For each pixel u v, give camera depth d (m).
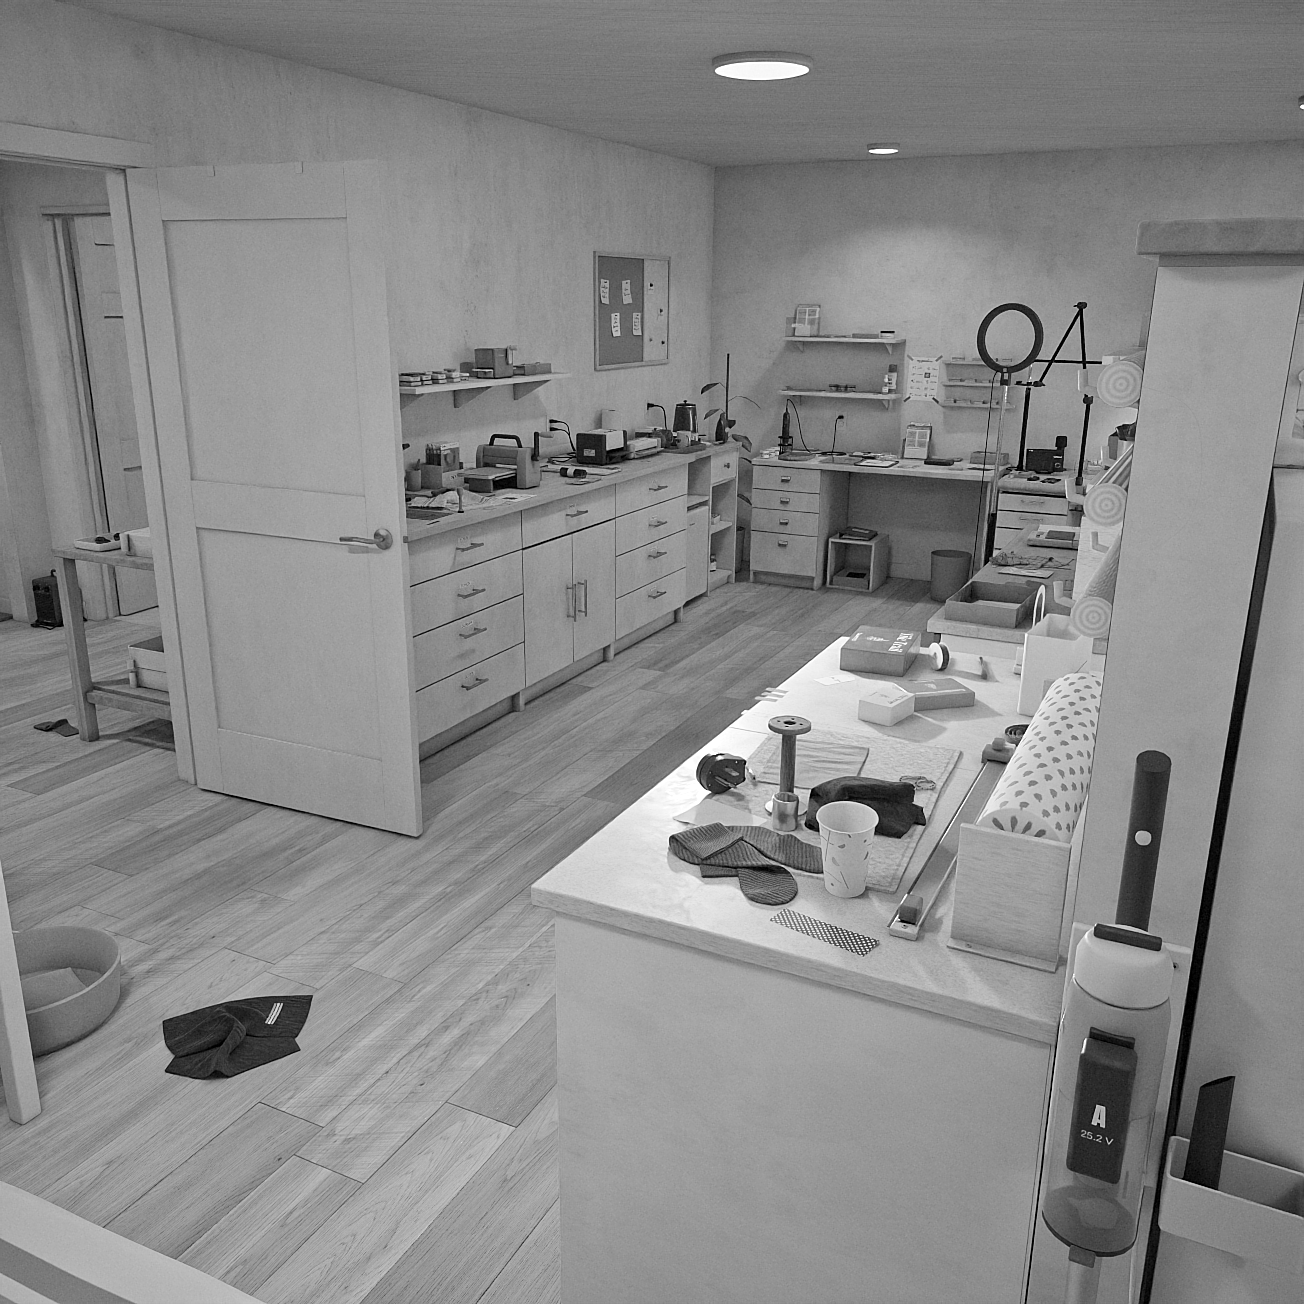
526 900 3.396
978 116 5.150
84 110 3.401
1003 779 1.566
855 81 4.333
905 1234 1.494
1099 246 6.390
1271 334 1.062
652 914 1.546
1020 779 1.525
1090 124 5.378
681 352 7.158
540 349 5.733
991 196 6.565
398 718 3.660
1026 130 5.574
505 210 5.315
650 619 5.910
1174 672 1.173
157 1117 2.498
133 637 5.938
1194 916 1.227
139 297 3.694
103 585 6.214
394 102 4.562
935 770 2.016
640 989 1.584
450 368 4.854
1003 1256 1.438
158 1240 2.179
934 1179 1.453
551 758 4.437
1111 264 6.387
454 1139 2.438
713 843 1.709
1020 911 1.438
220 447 3.681
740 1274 1.635
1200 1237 1.237
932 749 2.110
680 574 6.165
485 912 3.328
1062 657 2.232
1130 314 6.408
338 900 3.387
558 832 3.826
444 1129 2.467
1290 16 3.333
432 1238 2.184
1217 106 4.875
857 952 1.460
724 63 3.882
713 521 6.985
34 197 5.637
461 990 2.956
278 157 4.074
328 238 3.314
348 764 3.799
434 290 4.936
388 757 3.720
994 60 3.942
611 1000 1.612
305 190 3.293
